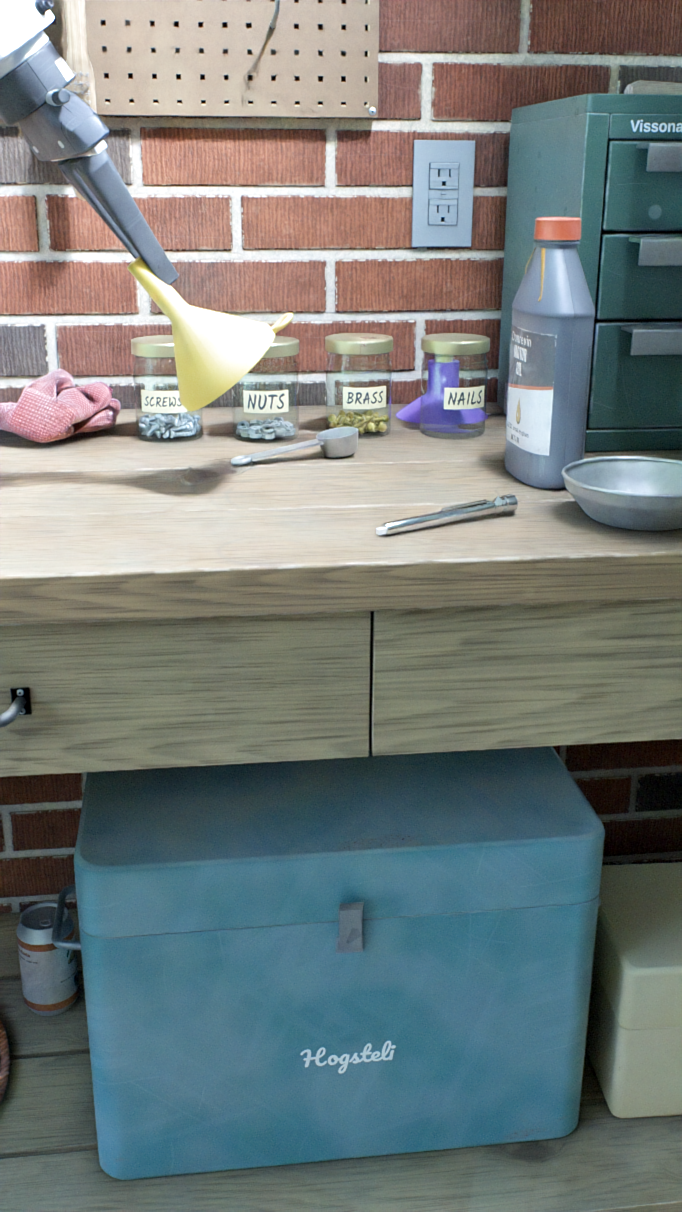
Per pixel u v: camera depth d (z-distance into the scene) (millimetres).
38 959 1375
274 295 1379
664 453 1187
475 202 1372
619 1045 1230
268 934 1099
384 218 1366
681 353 1130
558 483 1040
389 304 1399
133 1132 1157
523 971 1151
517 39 1319
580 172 1101
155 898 1070
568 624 908
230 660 883
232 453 1179
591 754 1646
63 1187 1172
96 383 1246
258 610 850
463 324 1419
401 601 862
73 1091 1295
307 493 1032
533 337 1015
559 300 993
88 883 1061
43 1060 1340
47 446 1205
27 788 1555
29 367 1371
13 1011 1418
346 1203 1155
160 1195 1163
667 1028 1221
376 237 1372
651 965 1202
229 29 1259
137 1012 1110
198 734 900
